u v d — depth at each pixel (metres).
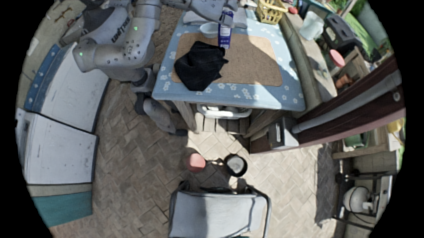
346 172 1.103
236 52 0.496
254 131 0.977
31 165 0.328
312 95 0.402
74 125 0.928
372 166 0.763
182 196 0.623
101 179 1.106
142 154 1.215
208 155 1.219
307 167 1.160
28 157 0.313
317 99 0.374
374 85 0.144
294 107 0.433
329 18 1.023
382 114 0.126
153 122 1.315
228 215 0.594
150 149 1.229
